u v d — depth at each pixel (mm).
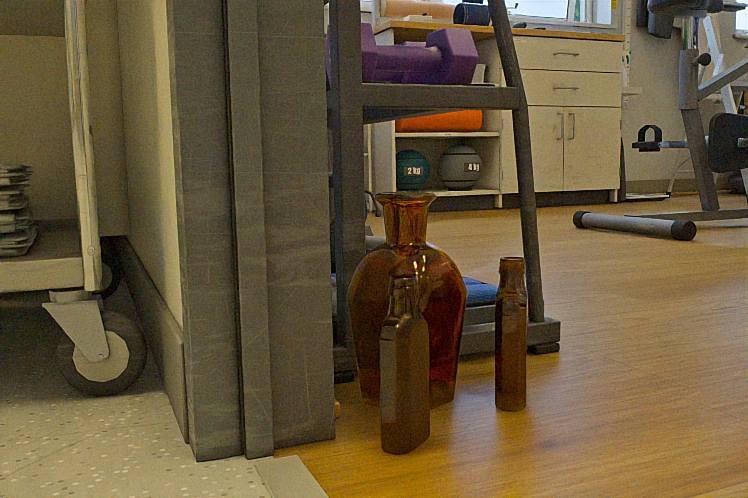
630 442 648
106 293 1372
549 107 3586
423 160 3420
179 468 612
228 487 574
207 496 559
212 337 615
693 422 692
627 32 4251
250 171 599
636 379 830
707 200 2480
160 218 839
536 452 631
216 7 586
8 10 1079
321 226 642
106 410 760
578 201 3798
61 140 1389
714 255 1826
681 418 704
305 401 655
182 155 589
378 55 918
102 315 792
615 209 3444
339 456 631
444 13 3591
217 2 586
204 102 591
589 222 2523
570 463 606
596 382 822
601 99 3705
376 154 3477
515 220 2950
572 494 551
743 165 2435
